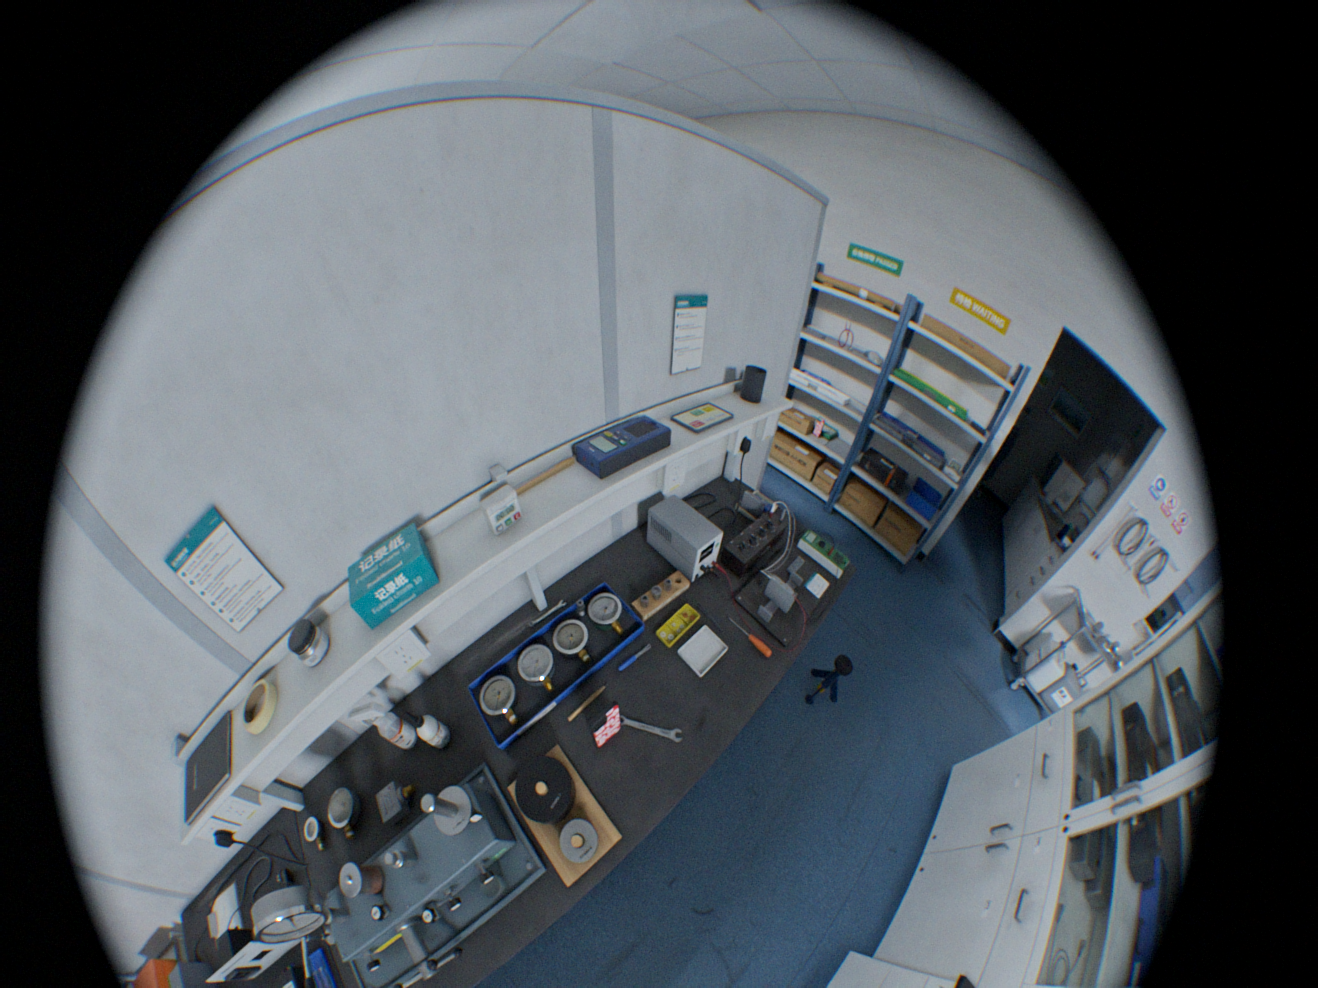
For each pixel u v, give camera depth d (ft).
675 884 4.316
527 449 2.373
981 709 5.392
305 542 1.482
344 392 1.215
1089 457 4.730
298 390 1.008
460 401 1.770
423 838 1.824
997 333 3.199
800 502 8.924
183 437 0.589
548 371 2.056
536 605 3.387
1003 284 2.450
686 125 1.085
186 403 0.529
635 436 2.318
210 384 0.599
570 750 2.660
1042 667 4.637
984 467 5.053
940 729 5.268
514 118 0.714
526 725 2.679
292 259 0.591
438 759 2.580
